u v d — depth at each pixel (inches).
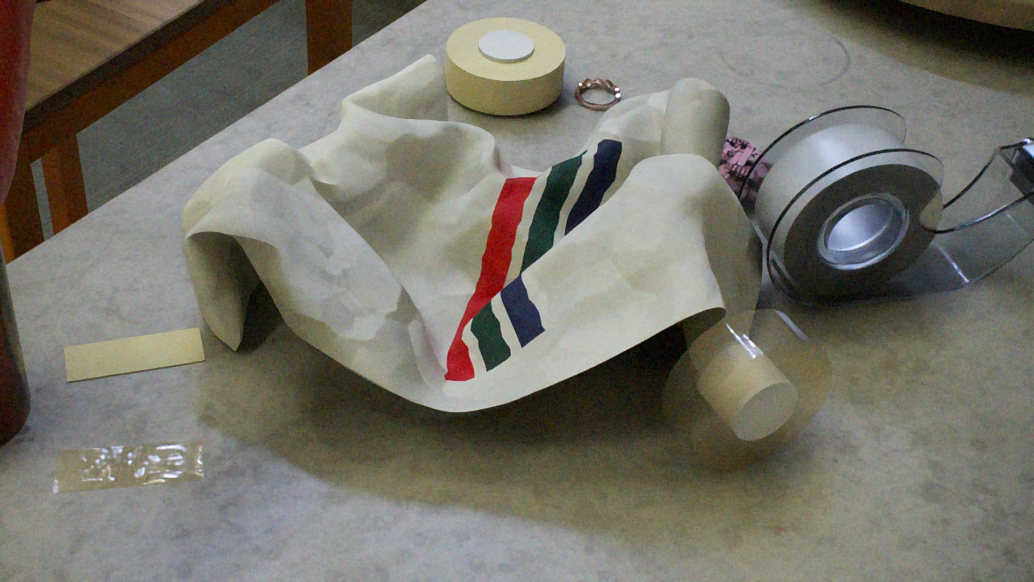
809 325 23.57
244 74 93.70
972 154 27.21
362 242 22.52
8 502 20.44
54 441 21.30
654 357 22.90
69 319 23.25
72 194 64.27
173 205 25.52
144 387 22.15
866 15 30.91
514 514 20.44
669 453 21.39
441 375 21.74
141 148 87.34
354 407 21.92
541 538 20.14
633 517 20.46
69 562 19.68
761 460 21.34
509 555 19.90
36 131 39.69
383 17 99.46
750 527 20.40
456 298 23.58
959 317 23.81
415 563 19.76
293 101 28.05
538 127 27.59
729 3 31.20
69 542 19.93
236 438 21.40
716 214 22.08
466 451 21.30
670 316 20.03
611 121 24.88
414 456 21.21
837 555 20.09
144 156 86.74
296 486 20.73
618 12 30.84
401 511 20.43
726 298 22.47
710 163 22.22
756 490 20.91
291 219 22.07
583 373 22.59
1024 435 21.90
